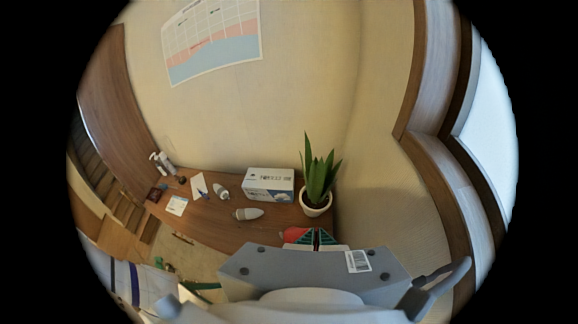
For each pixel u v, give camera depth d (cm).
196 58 24.8
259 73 30.1
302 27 20.3
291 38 22.8
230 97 35.4
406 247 9.2
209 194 50.8
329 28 19.6
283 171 48.4
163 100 34.3
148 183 46.8
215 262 88.3
